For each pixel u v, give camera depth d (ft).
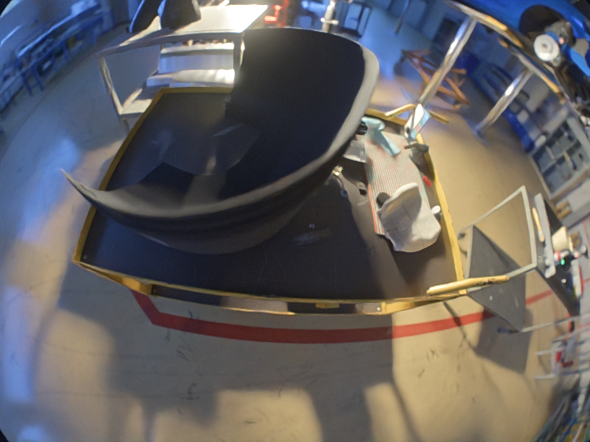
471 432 2.808
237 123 2.411
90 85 6.152
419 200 2.305
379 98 7.918
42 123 4.766
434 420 3.087
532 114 10.152
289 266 1.784
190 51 3.201
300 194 0.872
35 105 5.250
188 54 3.225
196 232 0.774
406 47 14.520
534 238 2.356
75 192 3.994
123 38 1.875
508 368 3.745
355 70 1.738
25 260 2.751
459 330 4.191
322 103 2.180
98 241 1.526
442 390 3.461
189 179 1.712
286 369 3.425
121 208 0.634
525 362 3.836
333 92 2.084
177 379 2.951
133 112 2.900
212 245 0.990
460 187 6.449
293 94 2.311
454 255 2.108
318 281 1.768
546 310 4.927
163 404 2.636
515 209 6.959
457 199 6.128
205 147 2.179
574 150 6.160
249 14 2.485
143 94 3.175
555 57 1.505
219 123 2.372
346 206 2.137
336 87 2.038
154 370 2.912
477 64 15.045
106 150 4.728
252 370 3.320
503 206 6.743
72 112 5.245
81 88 6.026
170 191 1.633
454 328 4.201
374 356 3.738
